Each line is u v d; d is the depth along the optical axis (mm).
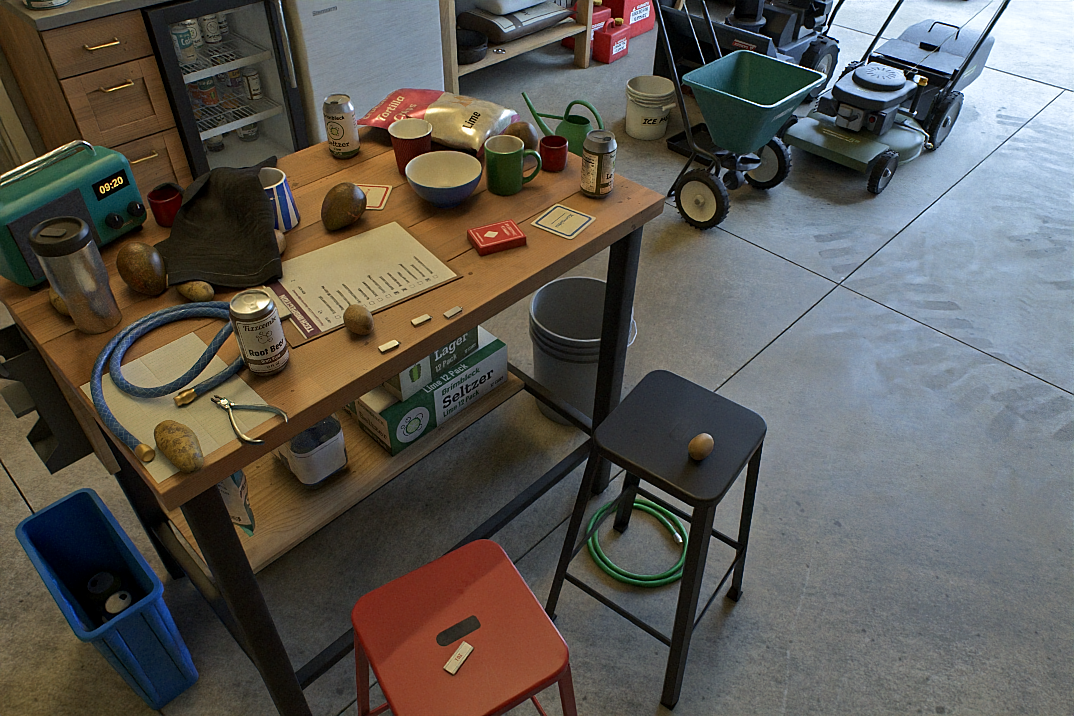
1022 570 2008
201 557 1716
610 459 1440
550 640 1151
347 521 2096
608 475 2140
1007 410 2441
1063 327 2752
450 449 2291
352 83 3292
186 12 2641
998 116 4046
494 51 3966
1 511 2106
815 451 2303
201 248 1355
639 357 2606
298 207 1505
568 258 1406
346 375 1154
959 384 2527
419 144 1542
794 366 2582
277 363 1137
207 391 1124
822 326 2740
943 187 3485
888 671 1801
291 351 1192
